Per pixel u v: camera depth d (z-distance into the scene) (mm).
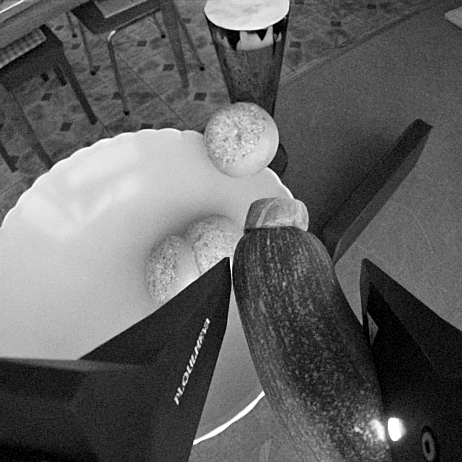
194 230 398
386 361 95
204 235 388
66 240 428
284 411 106
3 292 372
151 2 1528
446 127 516
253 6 319
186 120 1793
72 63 2103
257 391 296
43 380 53
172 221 447
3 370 55
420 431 74
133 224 449
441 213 455
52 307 397
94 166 433
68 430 53
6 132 1896
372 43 611
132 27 2206
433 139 508
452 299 406
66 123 1871
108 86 1967
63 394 51
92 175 435
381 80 568
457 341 75
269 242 117
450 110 530
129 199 448
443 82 558
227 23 312
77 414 51
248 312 117
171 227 446
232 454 357
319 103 554
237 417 285
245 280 118
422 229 448
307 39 2002
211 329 107
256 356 115
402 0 2132
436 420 67
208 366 107
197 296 102
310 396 101
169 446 84
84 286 422
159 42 2103
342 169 497
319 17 2091
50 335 379
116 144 430
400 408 86
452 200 462
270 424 368
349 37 1987
